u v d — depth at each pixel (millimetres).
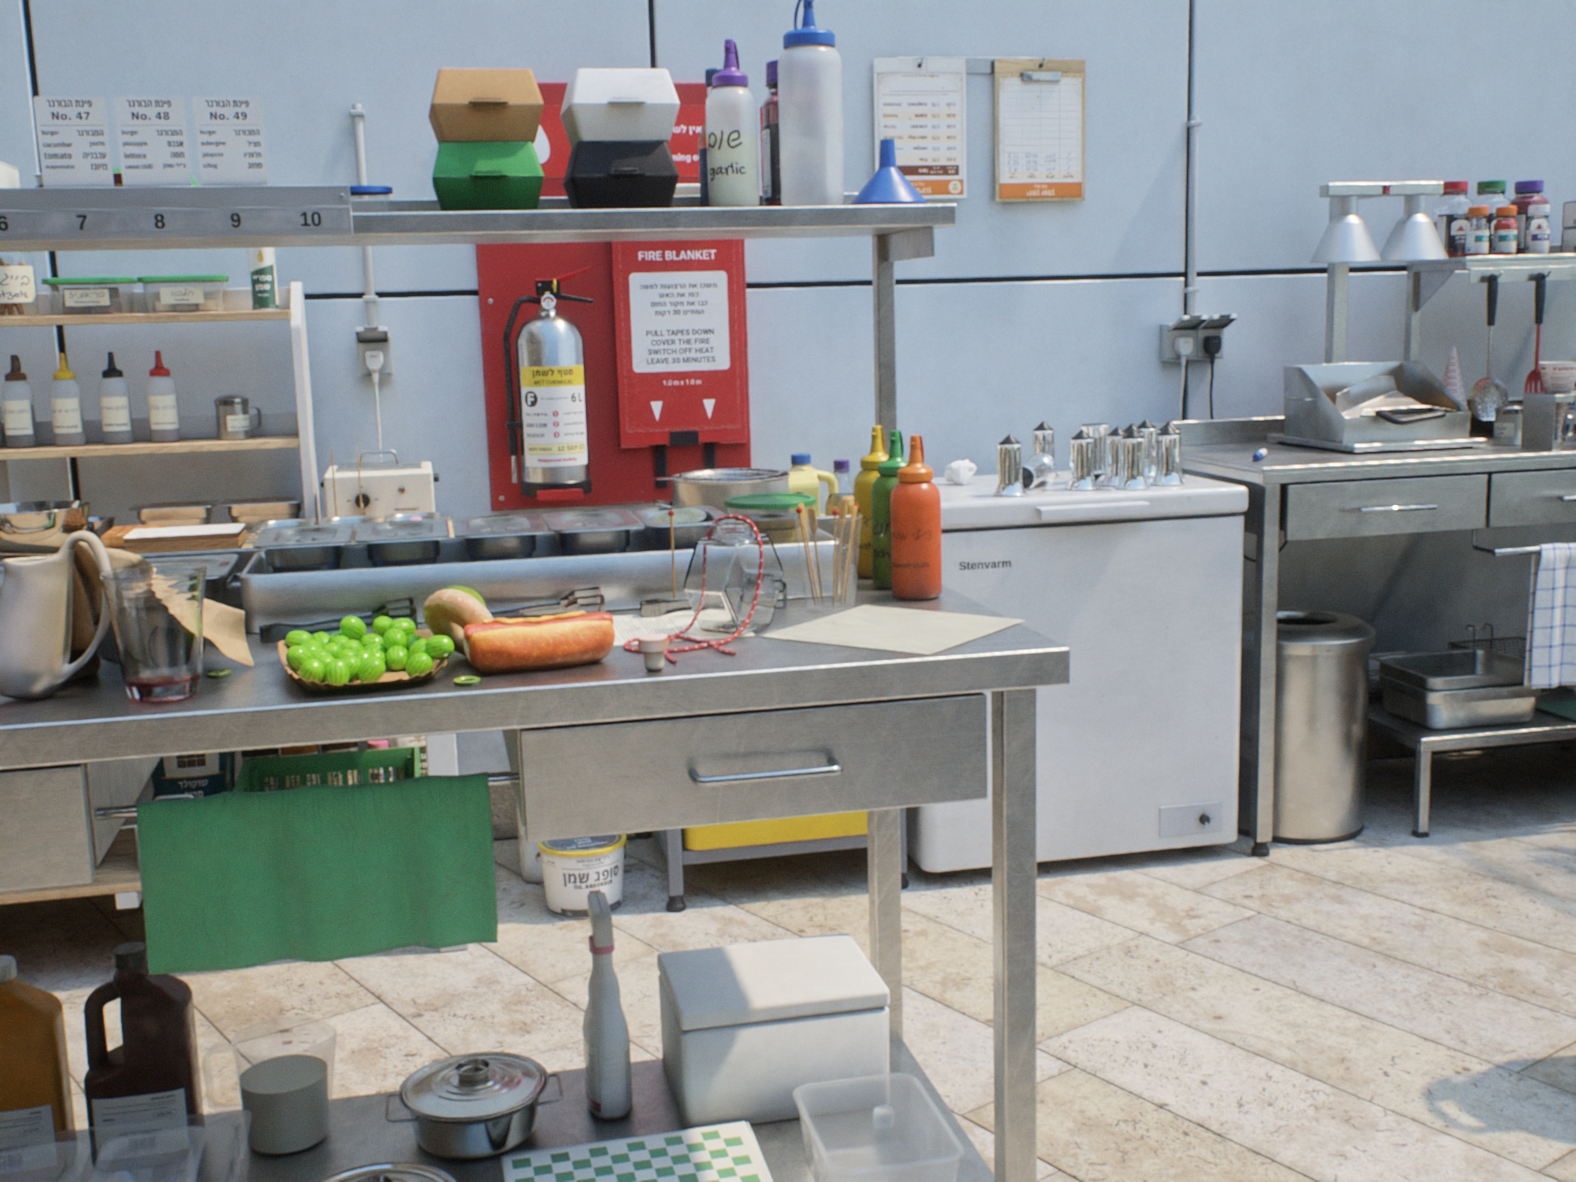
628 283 3791
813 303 3933
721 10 3778
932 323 4003
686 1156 1972
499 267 3748
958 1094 2641
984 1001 2989
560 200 2061
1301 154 4134
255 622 1857
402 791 1584
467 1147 1986
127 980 1981
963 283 4024
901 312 3982
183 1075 1998
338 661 1564
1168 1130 2508
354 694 1547
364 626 1703
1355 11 4102
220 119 1725
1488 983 3009
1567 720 3885
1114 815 3619
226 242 1853
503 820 3979
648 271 3796
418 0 3637
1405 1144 2450
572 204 1954
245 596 1853
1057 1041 2819
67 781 1489
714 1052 2037
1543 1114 2529
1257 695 3660
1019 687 1663
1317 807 3770
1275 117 4103
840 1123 2064
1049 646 1675
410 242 1971
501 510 3840
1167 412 4170
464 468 3823
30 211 1701
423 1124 1996
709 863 3776
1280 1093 2616
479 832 1608
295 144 3632
